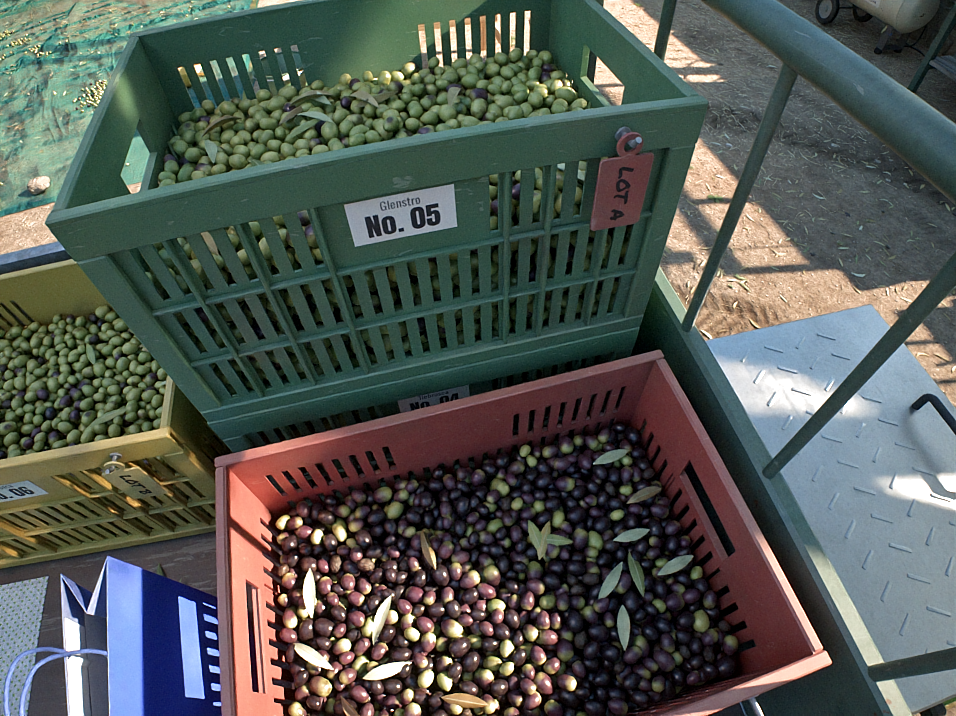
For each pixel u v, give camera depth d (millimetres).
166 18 3792
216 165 536
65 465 584
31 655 705
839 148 2462
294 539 632
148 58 576
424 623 568
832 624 453
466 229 475
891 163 2388
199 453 655
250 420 604
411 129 574
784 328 811
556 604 578
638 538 612
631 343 673
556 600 581
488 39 664
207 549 802
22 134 2861
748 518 505
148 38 560
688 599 571
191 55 588
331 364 576
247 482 601
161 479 669
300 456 585
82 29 3827
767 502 528
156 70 589
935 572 584
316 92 605
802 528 495
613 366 616
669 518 681
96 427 691
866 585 581
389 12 609
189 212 381
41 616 739
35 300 797
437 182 418
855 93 319
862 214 2163
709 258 552
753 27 393
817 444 692
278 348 536
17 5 4365
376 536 641
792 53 361
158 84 596
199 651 574
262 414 601
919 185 2286
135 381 746
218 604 474
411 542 624
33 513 672
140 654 478
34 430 695
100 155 431
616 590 587
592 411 685
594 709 513
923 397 697
